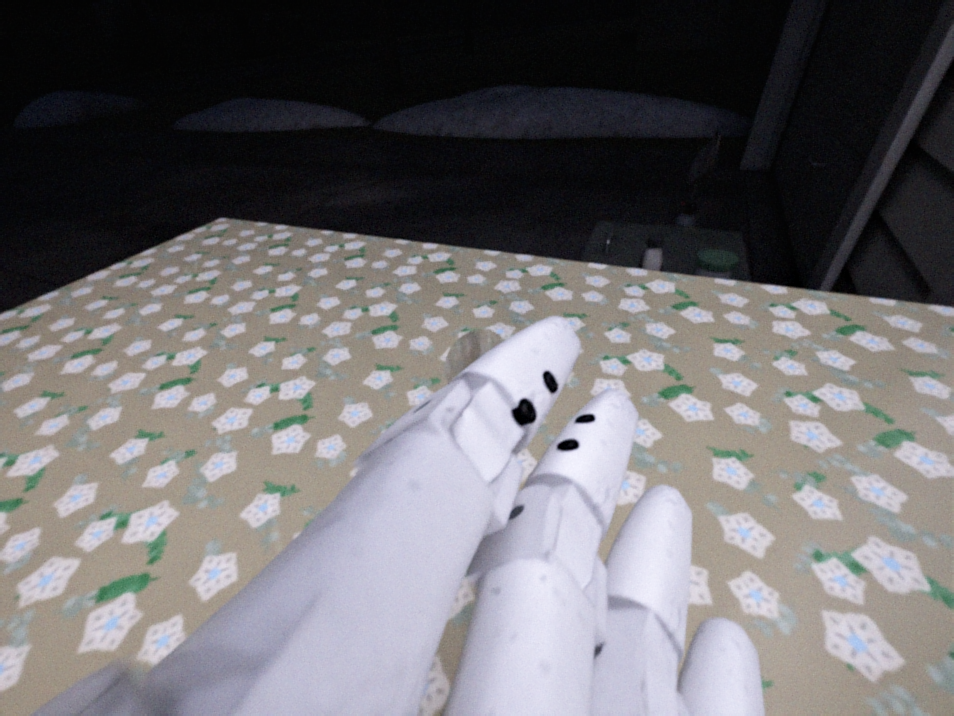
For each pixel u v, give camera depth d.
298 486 0.200
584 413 0.080
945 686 0.128
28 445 0.232
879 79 1.365
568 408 0.228
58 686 0.143
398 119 4.760
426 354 0.273
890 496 0.176
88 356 0.297
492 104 4.278
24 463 0.222
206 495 0.199
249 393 0.254
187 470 0.211
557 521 0.055
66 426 0.242
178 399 0.254
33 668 0.147
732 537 0.167
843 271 0.891
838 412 0.213
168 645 0.150
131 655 0.148
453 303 0.321
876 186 0.748
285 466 0.209
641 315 0.292
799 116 2.386
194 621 0.156
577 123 3.933
